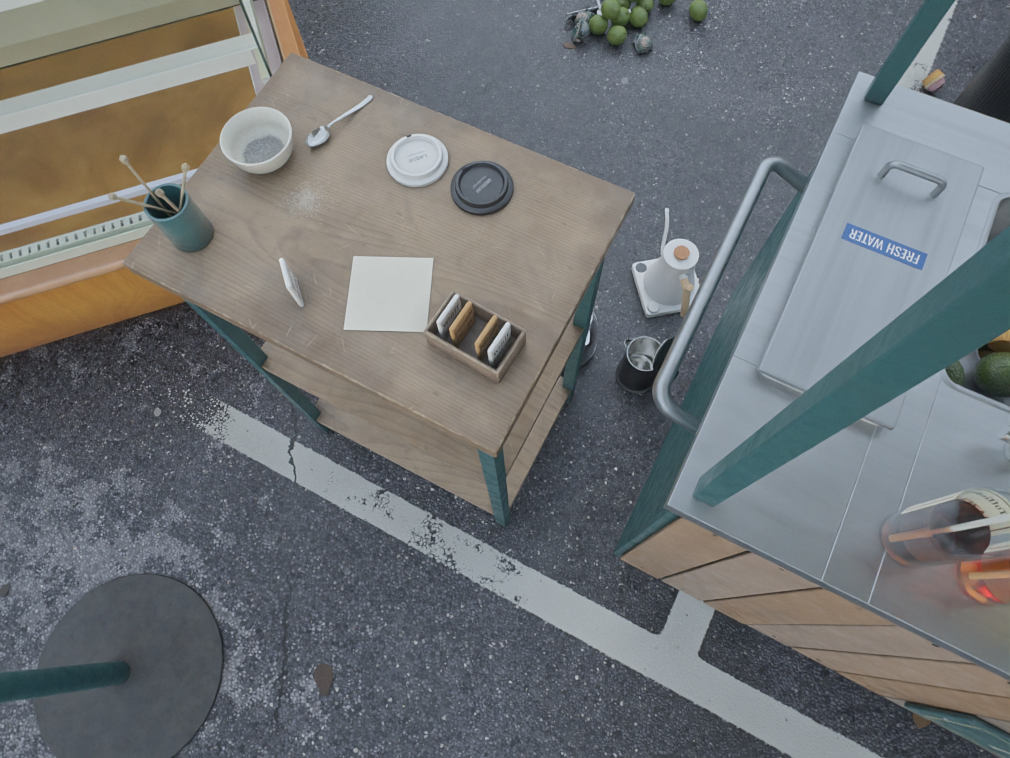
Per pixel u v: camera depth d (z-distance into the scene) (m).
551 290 0.967
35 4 1.708
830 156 1.066
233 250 1.007
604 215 1.007
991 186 1.038
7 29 1.716
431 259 0.989
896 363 0.418
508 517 1.729
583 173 1.034
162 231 0.960
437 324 0.887
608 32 2.313
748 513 0.880
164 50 1.779
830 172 1.056
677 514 0.906
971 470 0.890
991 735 1.166
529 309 0.958
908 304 0.949
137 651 1.684
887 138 1.046
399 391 0.921
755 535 0.870
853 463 0.898
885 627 0.931
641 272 2.010
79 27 1.746
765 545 0.865
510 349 0.895
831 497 0.884
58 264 1.542
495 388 0.918
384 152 1.060
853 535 0.866
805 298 0.957
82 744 1.629
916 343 0.392
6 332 1.651
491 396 0.915
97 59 1.776
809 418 0.537
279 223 1.020
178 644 1.696
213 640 1.706
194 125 1.690
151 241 1.017
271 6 1.797
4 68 1.781
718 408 0.930
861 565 0.853
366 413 1.364
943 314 0.361
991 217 1.017
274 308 0.971
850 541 0.864
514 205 1.018
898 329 0.412
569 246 0.991
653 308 1.958
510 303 0.962
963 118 1.084
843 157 1.065
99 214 1.607
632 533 1.386
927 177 0.982
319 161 1.058
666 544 1.157
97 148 1.675
